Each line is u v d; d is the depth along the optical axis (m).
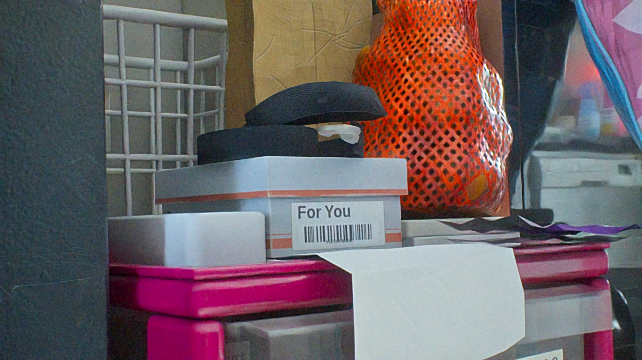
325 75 0.901
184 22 0.994
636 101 0.785
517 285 0.618
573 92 0.947
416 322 0.563
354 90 0.609
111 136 1.306
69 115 0.545
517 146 0.890
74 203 0.544
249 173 0.631
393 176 0.682
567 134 0.937
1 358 0.513
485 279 0.606
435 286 0.577
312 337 1.109
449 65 0.768
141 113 1.240
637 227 0.696
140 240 0.621
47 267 0.532
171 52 1.371
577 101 0.950
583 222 0.945
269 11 0.884
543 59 0.921
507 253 0.623
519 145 0.891
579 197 0.943
